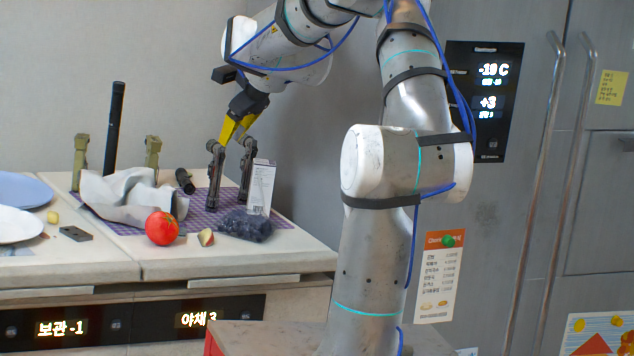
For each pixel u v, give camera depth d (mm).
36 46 3776
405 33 2929
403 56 2902
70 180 3750
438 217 3534
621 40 3639
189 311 3410
